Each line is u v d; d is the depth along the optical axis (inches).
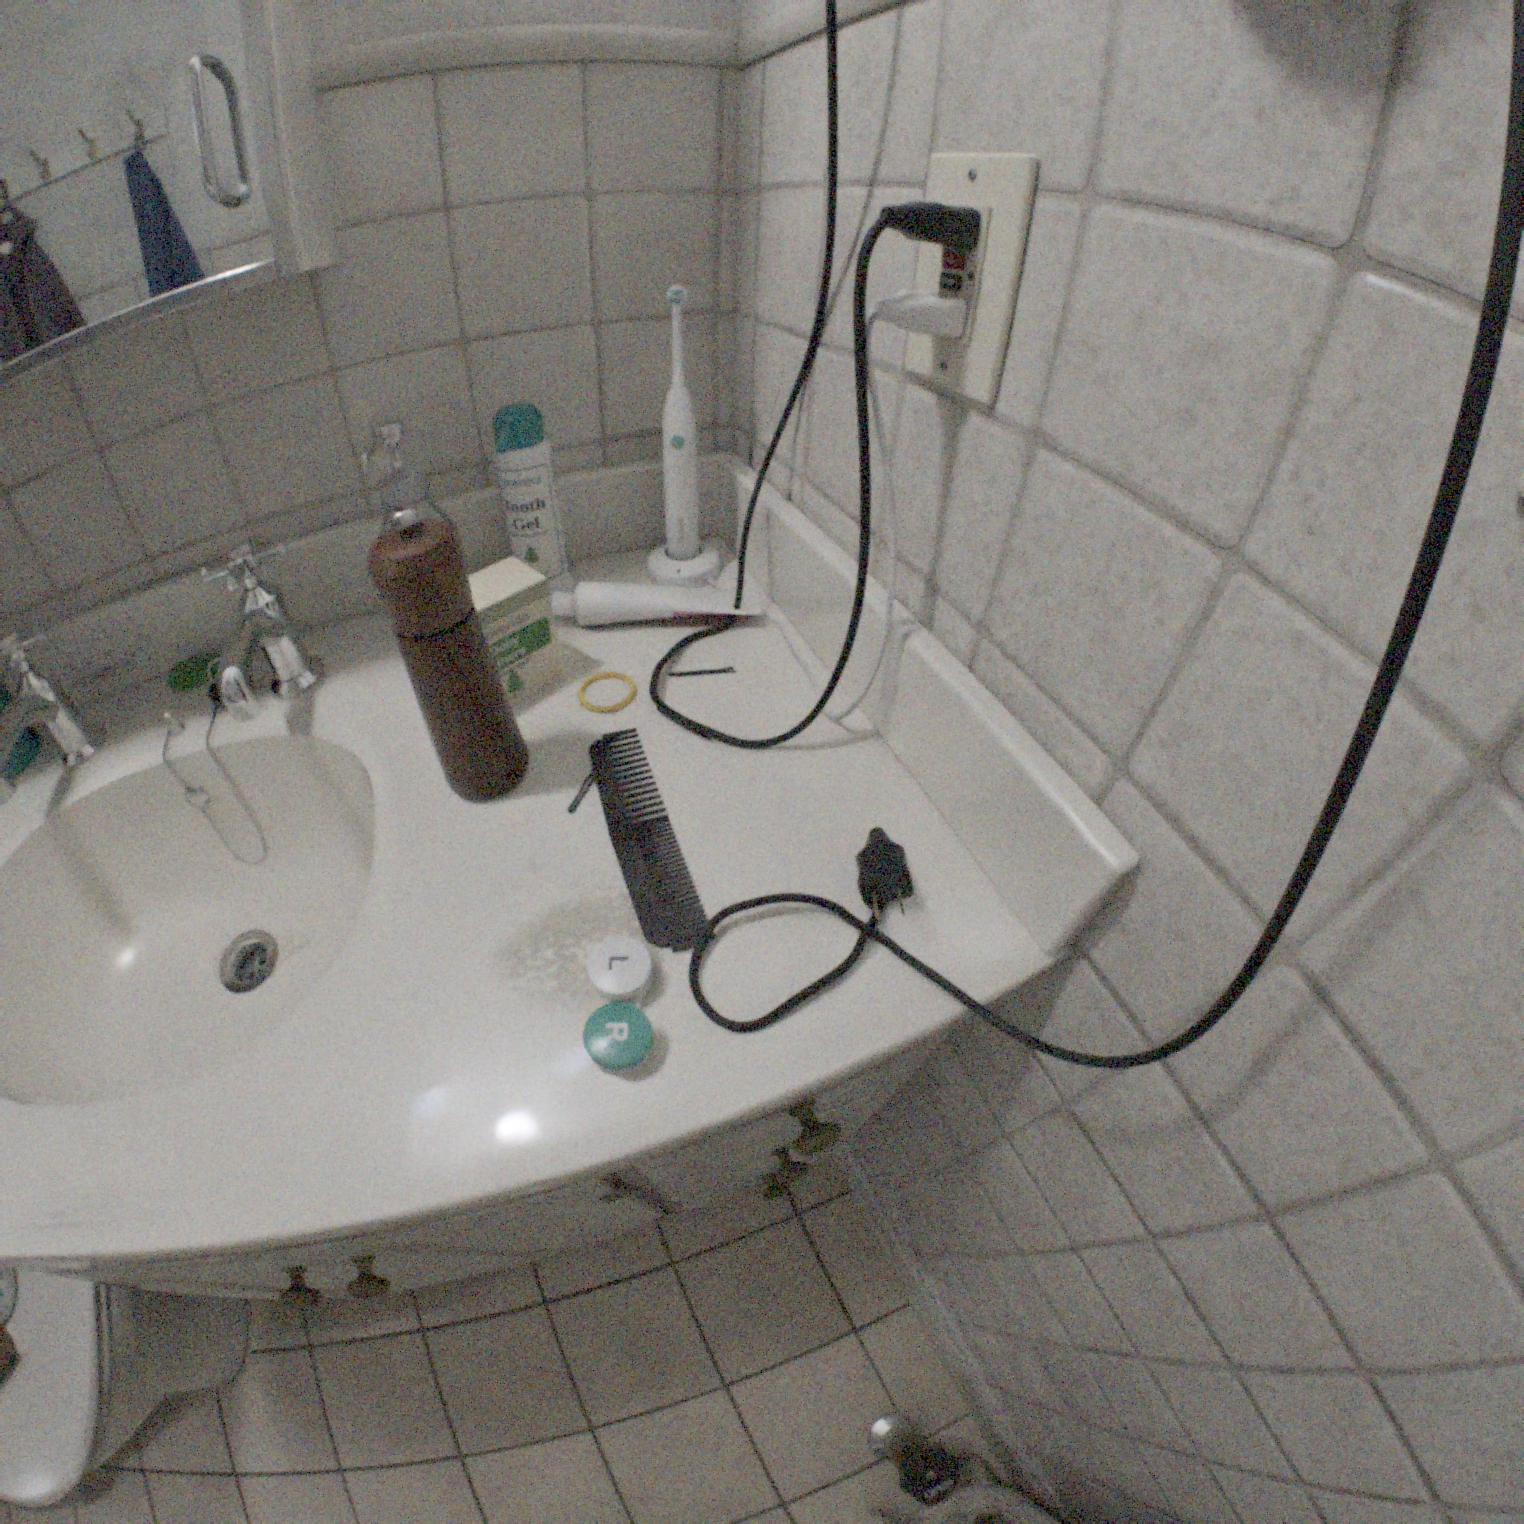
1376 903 5.90
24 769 13.69
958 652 13.71
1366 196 3.53
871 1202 29.94
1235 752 7.80
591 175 14.19
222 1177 7.56
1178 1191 9.81
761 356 18.22
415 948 11.52
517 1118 9.37
